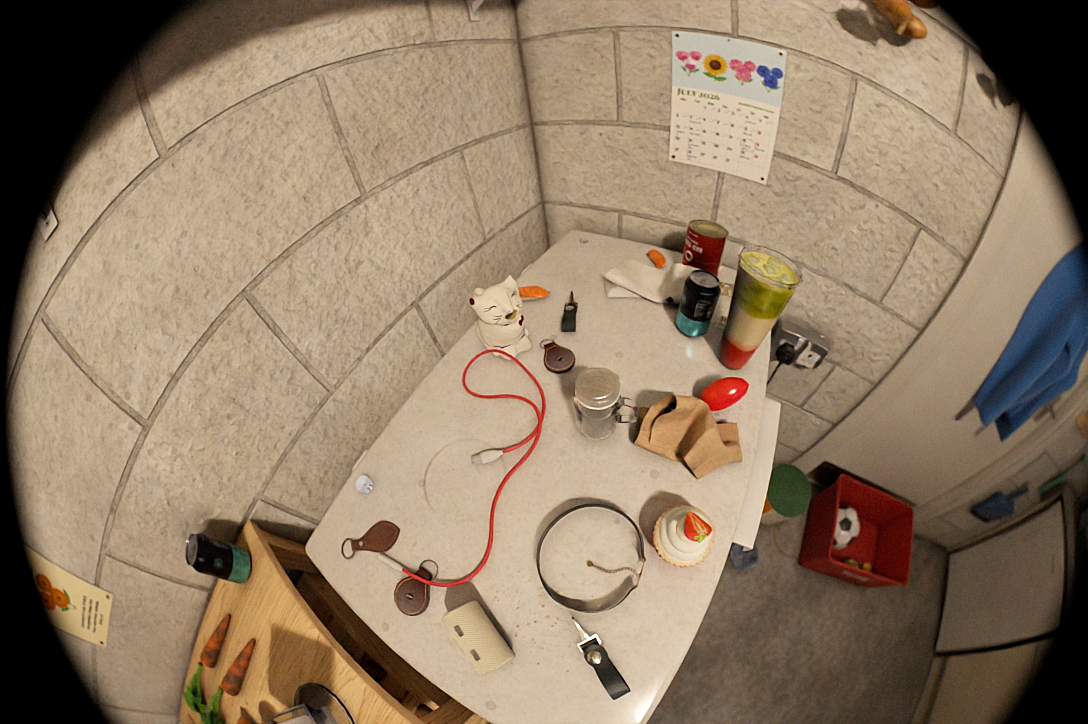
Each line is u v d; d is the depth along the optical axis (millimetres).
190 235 147
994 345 226
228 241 199
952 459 494
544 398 441
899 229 300
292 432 383
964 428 410
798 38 153
